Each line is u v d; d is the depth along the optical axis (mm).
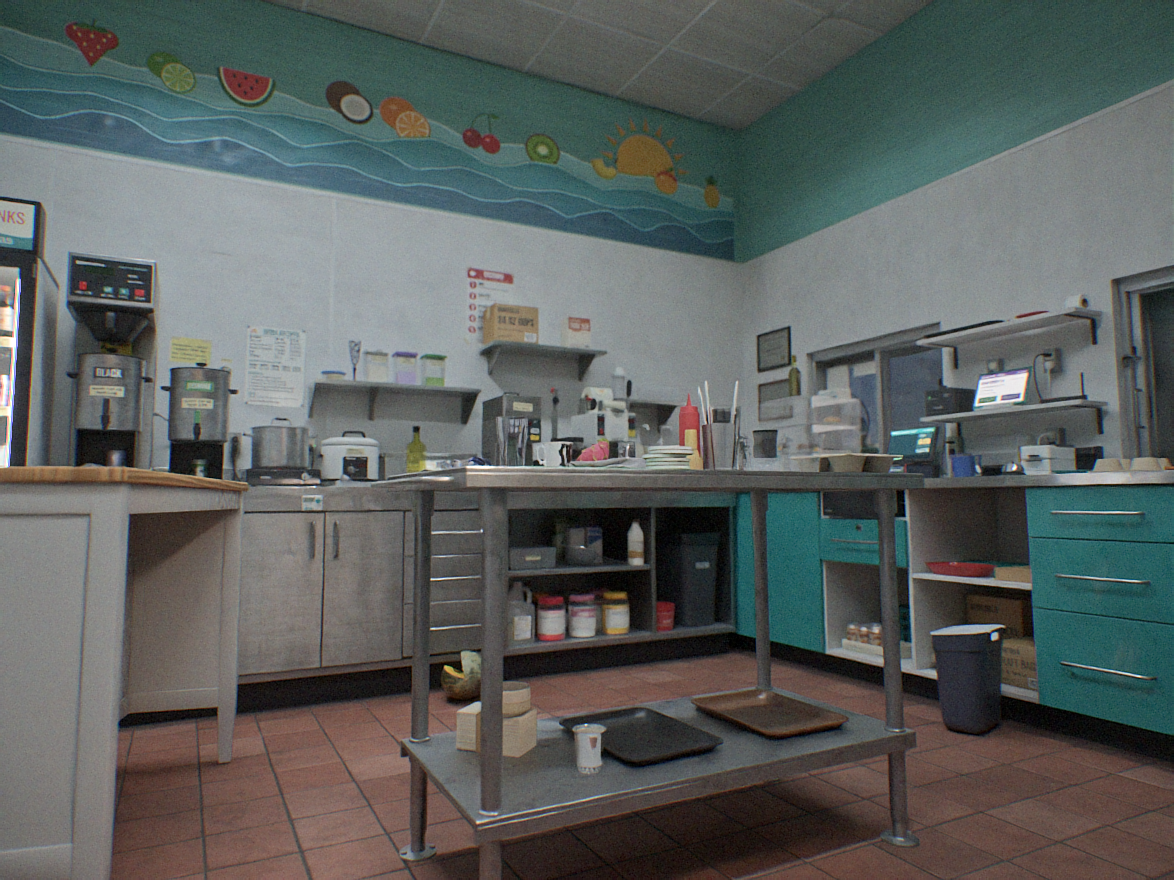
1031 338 3461
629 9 4038
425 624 1873
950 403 3576
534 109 4641
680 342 5001
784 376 4881
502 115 4538
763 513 2387
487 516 1455
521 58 4477
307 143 4003
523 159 4578
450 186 4350
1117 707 2520
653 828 1972
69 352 3447
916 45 4076
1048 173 3421
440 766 1678
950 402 3577
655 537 4369
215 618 2505
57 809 1358
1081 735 2694
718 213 5233
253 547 3096
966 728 2728
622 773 1628
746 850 1843
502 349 4287
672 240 5036
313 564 3196
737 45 4363
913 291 4034
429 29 4196
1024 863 1774
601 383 4702
